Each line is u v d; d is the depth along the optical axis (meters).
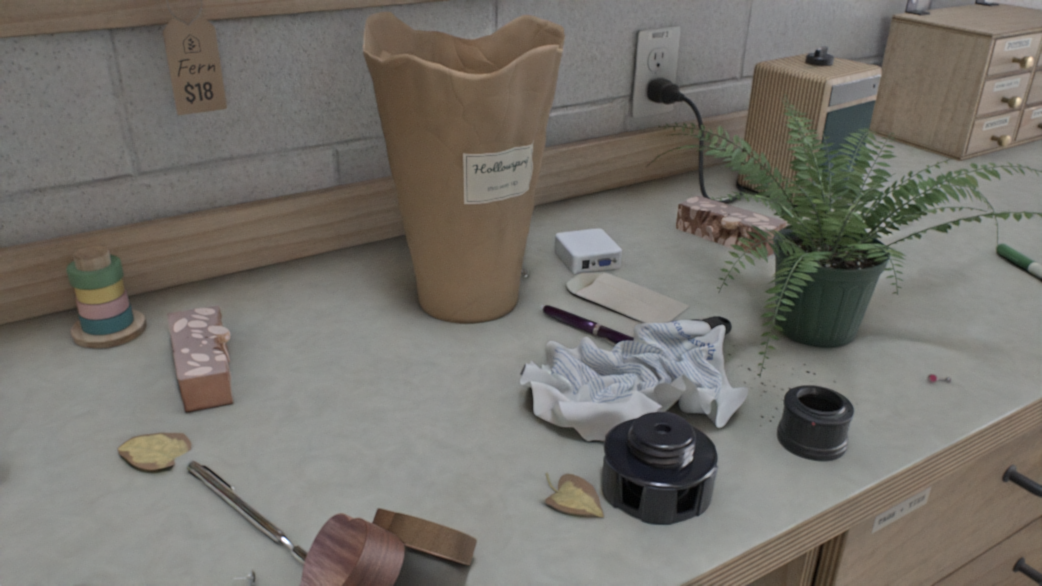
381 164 0.980
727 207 1.014
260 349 0.780
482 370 0.754
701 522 0.589
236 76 0.855
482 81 0.682
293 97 0.894
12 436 0.662
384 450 0.654
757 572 0.587
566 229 1.032
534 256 0.963
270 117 0.890
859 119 1.082
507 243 0.789
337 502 0.602
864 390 0.735
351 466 0.636
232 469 0.631
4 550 0.557
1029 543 0.903
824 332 0.785
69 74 0.777
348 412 0.696
